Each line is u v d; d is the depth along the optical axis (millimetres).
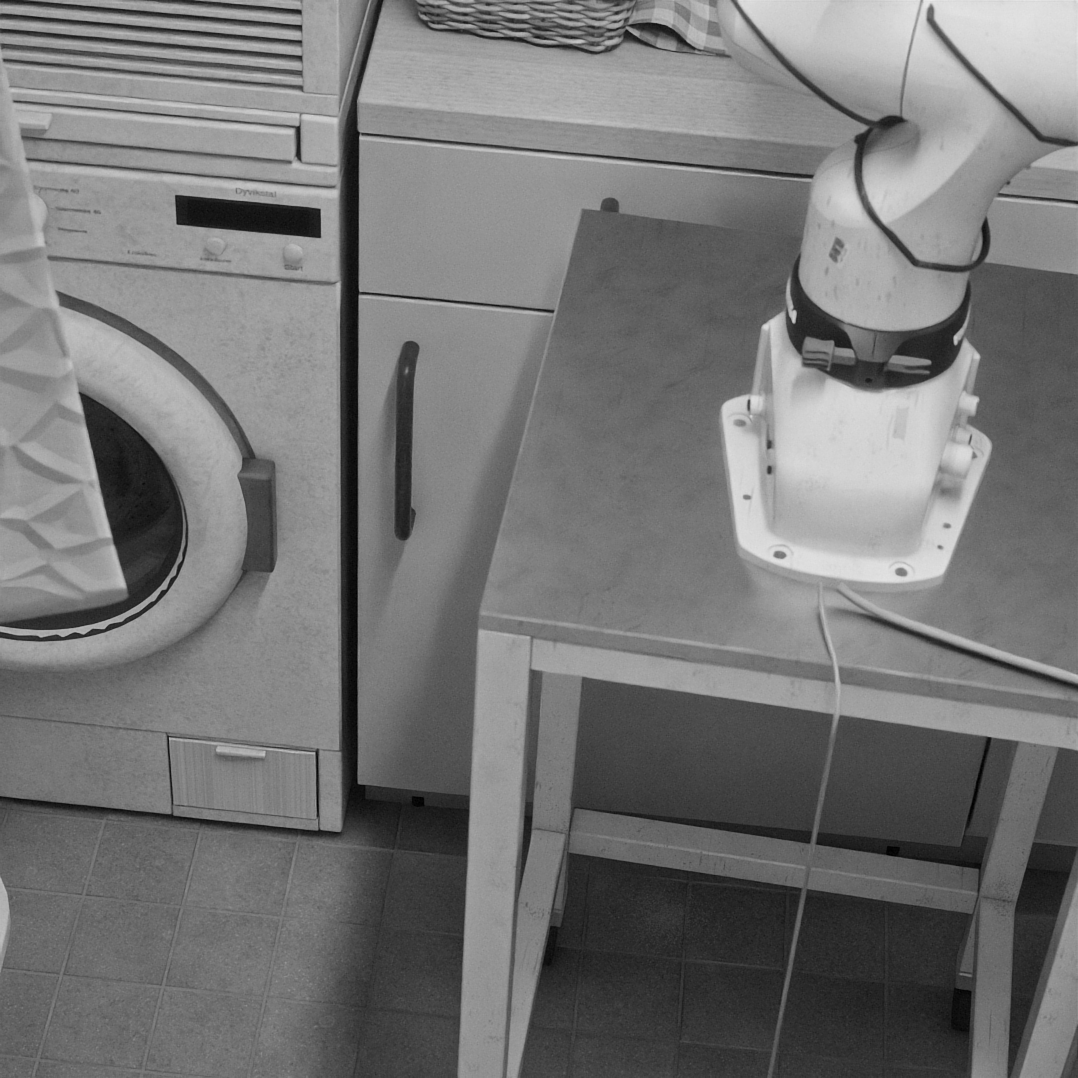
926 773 2577
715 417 1880
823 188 1710
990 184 1653
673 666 1739
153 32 2091
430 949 2657
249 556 2428
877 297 1718
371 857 2737
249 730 2638
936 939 2697
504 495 2378
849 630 1735
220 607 2521
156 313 2279
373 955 2648
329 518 2427
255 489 2370
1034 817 2390
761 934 2691
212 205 2187
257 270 2231
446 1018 2599
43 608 1545
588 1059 2571
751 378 1912
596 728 2577
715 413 1883
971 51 1583
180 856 2726
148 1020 2578
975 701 1720
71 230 2220
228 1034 2571
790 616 1741
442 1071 2553
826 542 1765
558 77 2137
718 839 2508
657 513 1806
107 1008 2586
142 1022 2576
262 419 2352
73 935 2649
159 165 2168
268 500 2378
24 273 1382
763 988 2642
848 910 2718
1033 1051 1954
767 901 2721
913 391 1753
